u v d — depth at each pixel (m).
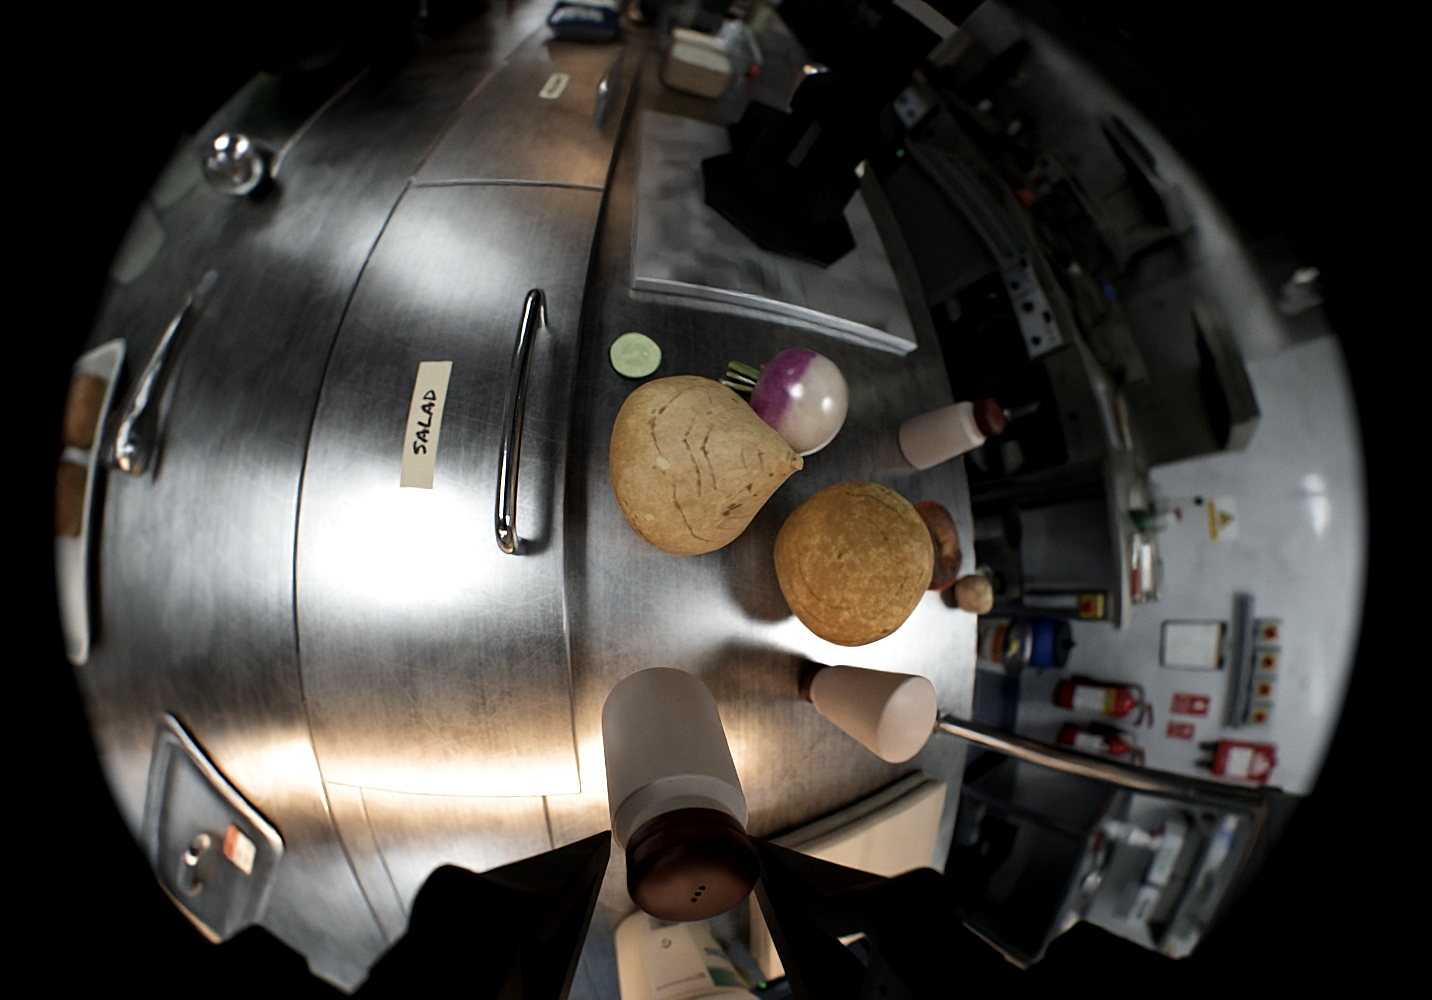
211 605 0.130
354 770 0.144
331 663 0.151
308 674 0.143
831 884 0.059
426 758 0.166
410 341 0.189
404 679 0.169
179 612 0.111
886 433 0.368
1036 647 1.401
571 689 0.219
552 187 0.234
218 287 0.128
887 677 0.217
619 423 0.200
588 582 0.250
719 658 0.276
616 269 0.283
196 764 0.089
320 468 0.161
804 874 0.066
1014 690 1.732
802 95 0.204
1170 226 0.556
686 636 0.269
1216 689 0.630
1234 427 0.422
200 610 0.123
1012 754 0.259
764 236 0.317
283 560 0.166
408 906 0.151
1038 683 1.588
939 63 1.120
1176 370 0.842
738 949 0.241
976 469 1.529
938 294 0.971
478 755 0.179
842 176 0.275
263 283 0.154
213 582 0.133
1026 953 0.651
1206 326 0.431
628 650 0.254
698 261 0.295
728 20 0.449
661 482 0.193
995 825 1.325
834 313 0.345
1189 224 0.480
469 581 0.193
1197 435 0.730
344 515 0.166
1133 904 0.511
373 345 0.178
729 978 0.151
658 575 0.268
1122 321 0.985
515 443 0.173
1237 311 0.465
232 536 0.146
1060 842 1.142
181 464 0.121
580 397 0.262
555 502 0.216
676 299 0.300
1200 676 0.722
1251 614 0.521
